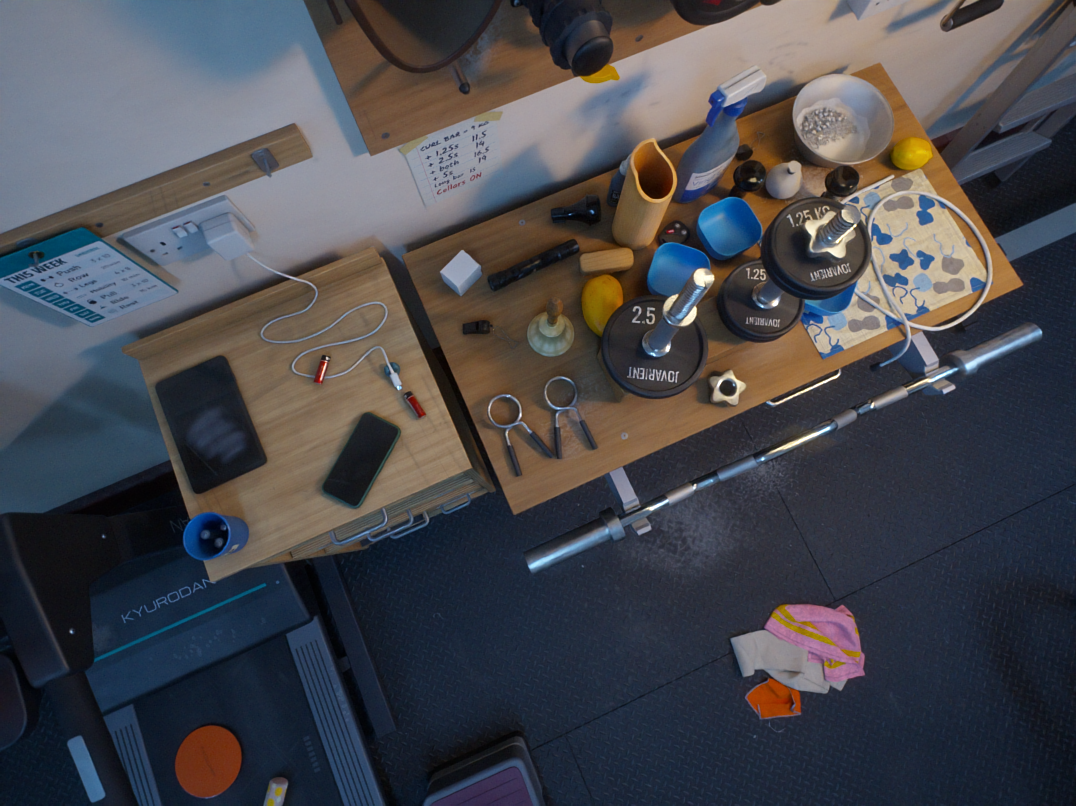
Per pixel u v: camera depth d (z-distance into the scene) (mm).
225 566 930
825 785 1671
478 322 1016
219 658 1569
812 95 1085
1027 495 1833
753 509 1821
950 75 1458
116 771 720
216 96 658
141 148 679
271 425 974
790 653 1718
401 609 1757
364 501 951
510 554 1790
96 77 582
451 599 1764
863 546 1800
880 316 1037
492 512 1814
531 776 1525
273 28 612
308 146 775
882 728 1701
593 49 612
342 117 763
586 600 1765
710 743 1690
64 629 726
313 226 948
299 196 868
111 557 858
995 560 1795
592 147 1078
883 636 1750
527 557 1161
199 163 724
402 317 1012
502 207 1141
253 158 737
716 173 1009
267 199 845
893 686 1723
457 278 1005
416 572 1778
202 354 997
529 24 726
